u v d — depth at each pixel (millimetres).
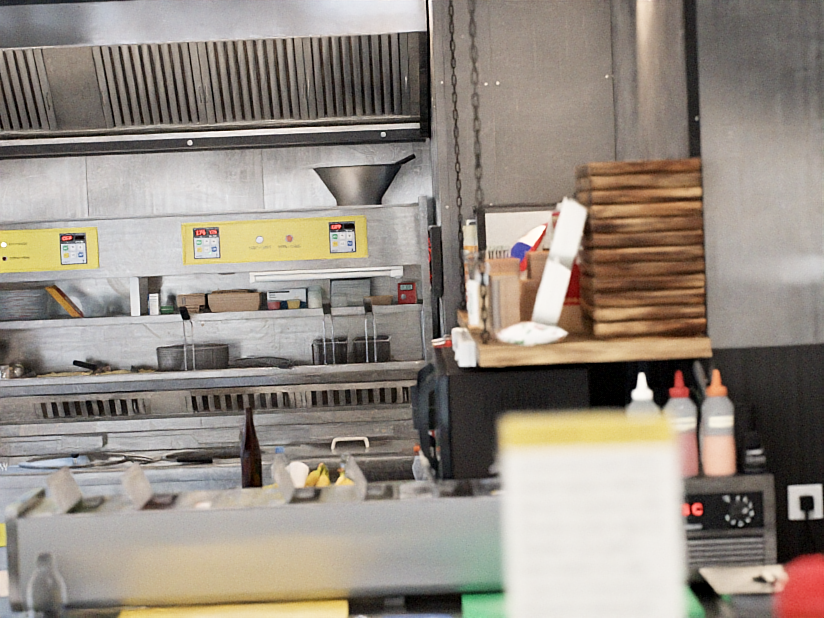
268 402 8557
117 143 8850
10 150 8849
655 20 5845
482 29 7069
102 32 7830
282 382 8487
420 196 8401
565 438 1860
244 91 8729
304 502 5220
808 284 5280
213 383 8485
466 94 7079
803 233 5274
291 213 8457
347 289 8652
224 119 8871
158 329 8940
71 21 7828
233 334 8943
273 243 8458
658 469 1853
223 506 4924
